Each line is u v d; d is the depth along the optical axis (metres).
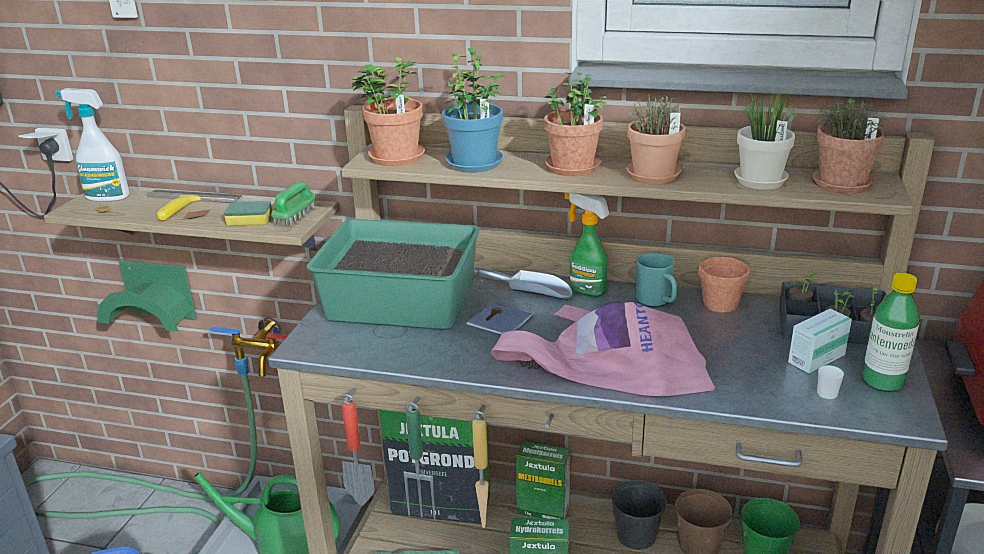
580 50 1.813
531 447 2.135
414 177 1.775
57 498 2.615
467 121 1.704
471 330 1.758
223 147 2.078
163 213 1.983
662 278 1.789
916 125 1.672
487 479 2.171
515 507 2.223
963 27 1.575
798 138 1.718
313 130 1.997
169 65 2.011
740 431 1.512
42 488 2.657
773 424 1.475
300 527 2.222
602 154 1.833
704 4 1.750
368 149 1.910
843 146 1.569
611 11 1.786
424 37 1.830
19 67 2.115
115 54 2.032
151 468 2.680
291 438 1.785
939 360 1.794
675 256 1.870
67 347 2.524
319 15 1.865
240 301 2.285
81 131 2.158
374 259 1.864
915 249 1.784
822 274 1.807
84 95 1.999
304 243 2.082
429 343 1.719
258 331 2.318
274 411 2.440
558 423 1.605
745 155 1.637
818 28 1.704
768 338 1.701
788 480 2.124
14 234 2.371
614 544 2.091
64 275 2.396
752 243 1.864
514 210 1.966
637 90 1.772
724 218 1.853
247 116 2.023
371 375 1.642
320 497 1.860
